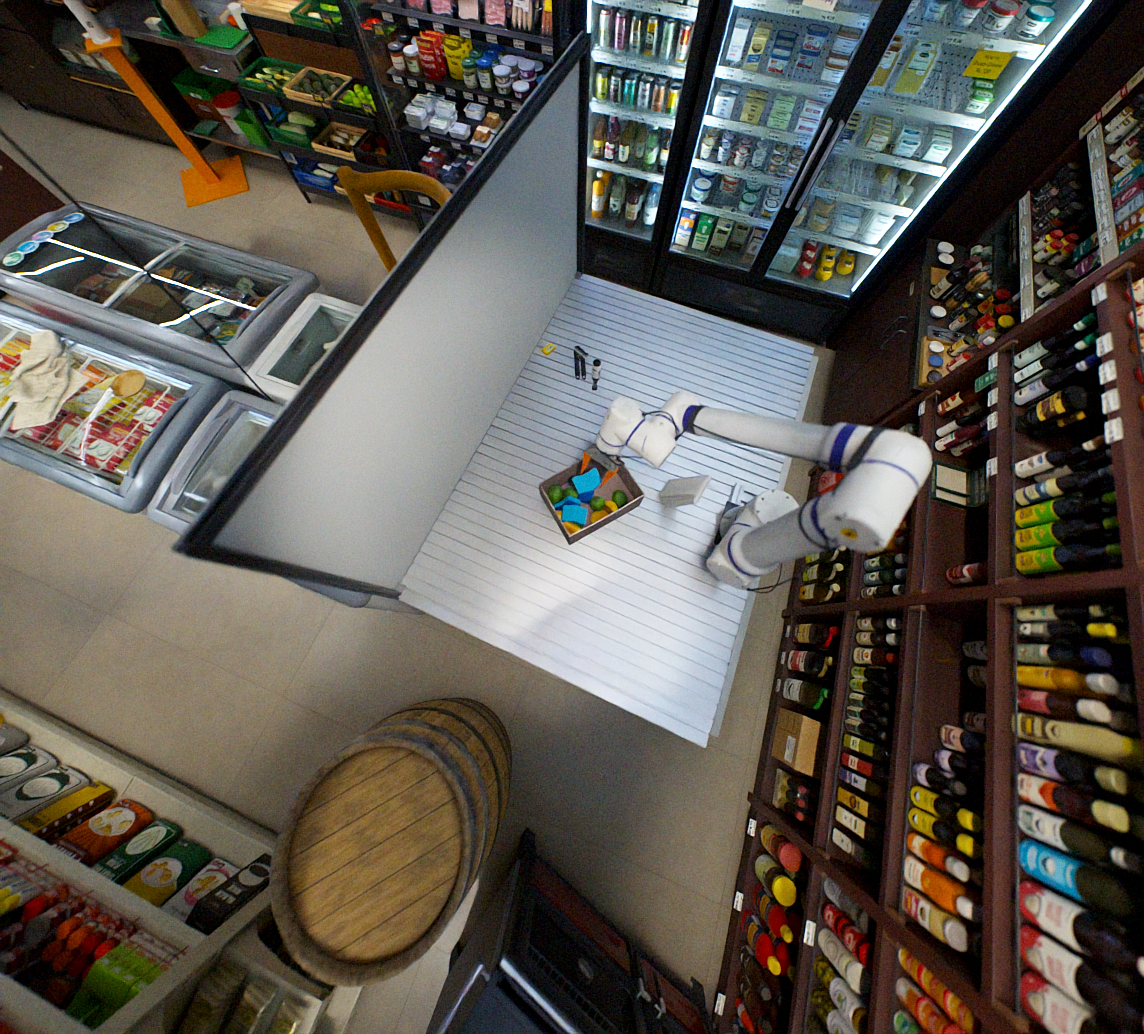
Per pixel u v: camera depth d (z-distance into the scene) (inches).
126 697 83.31
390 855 47.59
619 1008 54.58
